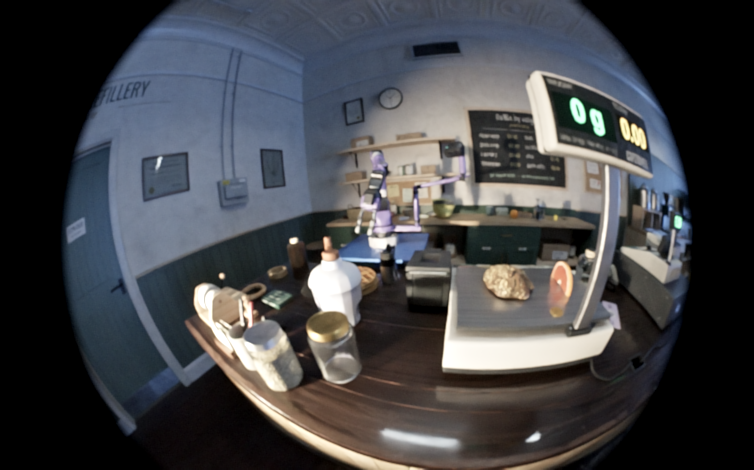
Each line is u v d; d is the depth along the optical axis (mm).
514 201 1711
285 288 698
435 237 1927
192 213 1113
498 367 247
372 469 387
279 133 1936
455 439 169
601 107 76
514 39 966
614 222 123
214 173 1269
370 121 1999
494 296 327
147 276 703
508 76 1261
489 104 1484
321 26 1184
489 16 812
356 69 1816
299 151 2307
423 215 1855
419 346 383
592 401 96
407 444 177
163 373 659
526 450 100
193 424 489
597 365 154
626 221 1007
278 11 740
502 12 655
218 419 645
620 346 138
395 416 230
